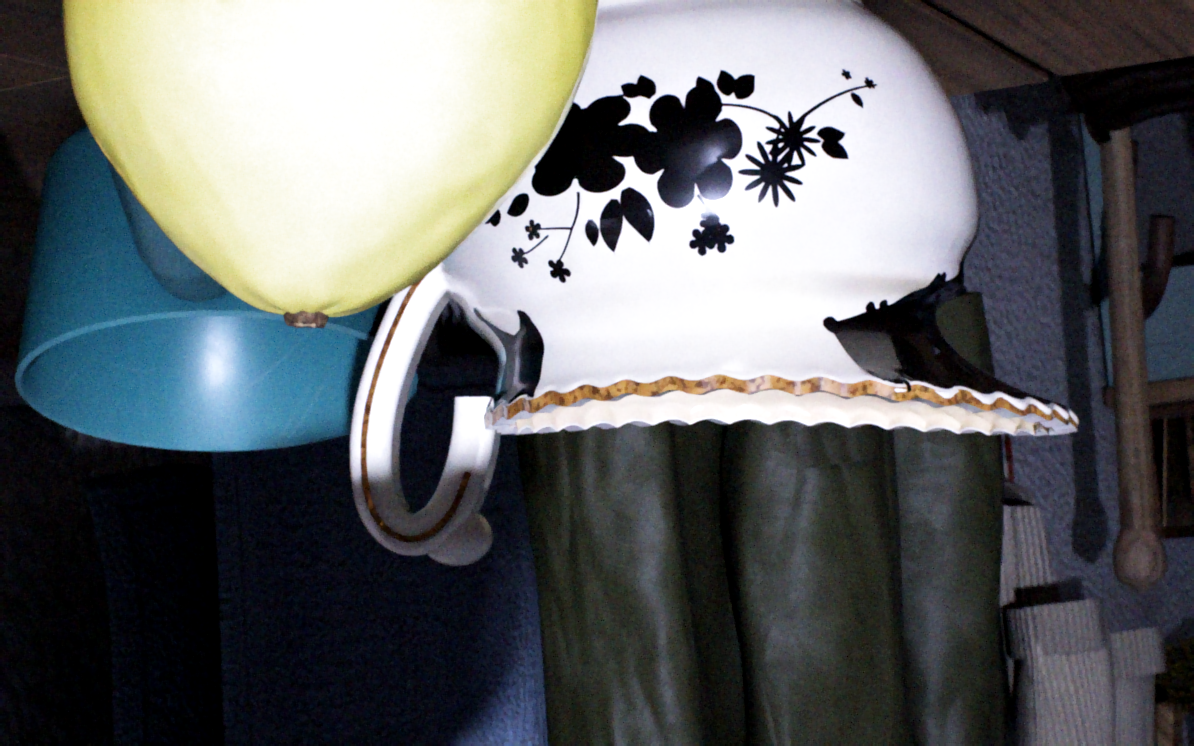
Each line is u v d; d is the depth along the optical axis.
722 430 1.290
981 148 2.297
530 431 0.447
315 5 0.237
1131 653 1.797
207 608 0.972
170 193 0.250
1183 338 2.582
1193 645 2.627
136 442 0.515
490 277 0.409
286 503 0.978
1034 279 2.414
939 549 1.424
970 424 0.454
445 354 1.321
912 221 0.401
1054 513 2.386
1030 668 1.647
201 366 0.524
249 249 0.249
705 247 0.390
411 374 0.438
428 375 1.101
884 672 1.270
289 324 0.258
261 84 0.239
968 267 2.214
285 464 0.979
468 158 0.248
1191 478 2.624
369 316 0.469
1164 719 2.407
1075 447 2.485
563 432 1.252
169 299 0.454
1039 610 1.646
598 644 1.245
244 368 0.525
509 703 1.116
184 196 0.249
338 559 1.004
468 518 0.430
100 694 1.019
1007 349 2.299
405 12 0.238
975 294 1.425
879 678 1.267
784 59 0.396
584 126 0.395
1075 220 2.591
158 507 0.963
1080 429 2.512
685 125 0.390
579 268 0.396
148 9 0.241
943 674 1.422
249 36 0.238
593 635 1.246
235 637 0.924
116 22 0.243
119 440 0.513
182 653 0.958
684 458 1.276
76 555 1.016
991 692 1.436
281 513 0.977
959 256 0.420
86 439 1.031
